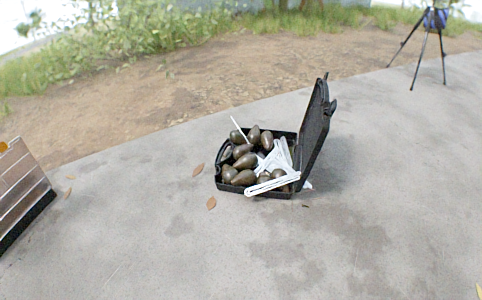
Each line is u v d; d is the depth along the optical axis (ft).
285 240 2.244
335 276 1.878
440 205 2.324
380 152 3.233
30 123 5.067
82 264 2.026
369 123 3.897
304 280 1.886
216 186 2.803
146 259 2.118
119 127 4.333
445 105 4.439
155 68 7.481
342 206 2.520
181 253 2.179
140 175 3.147
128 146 3.751
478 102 4.606
